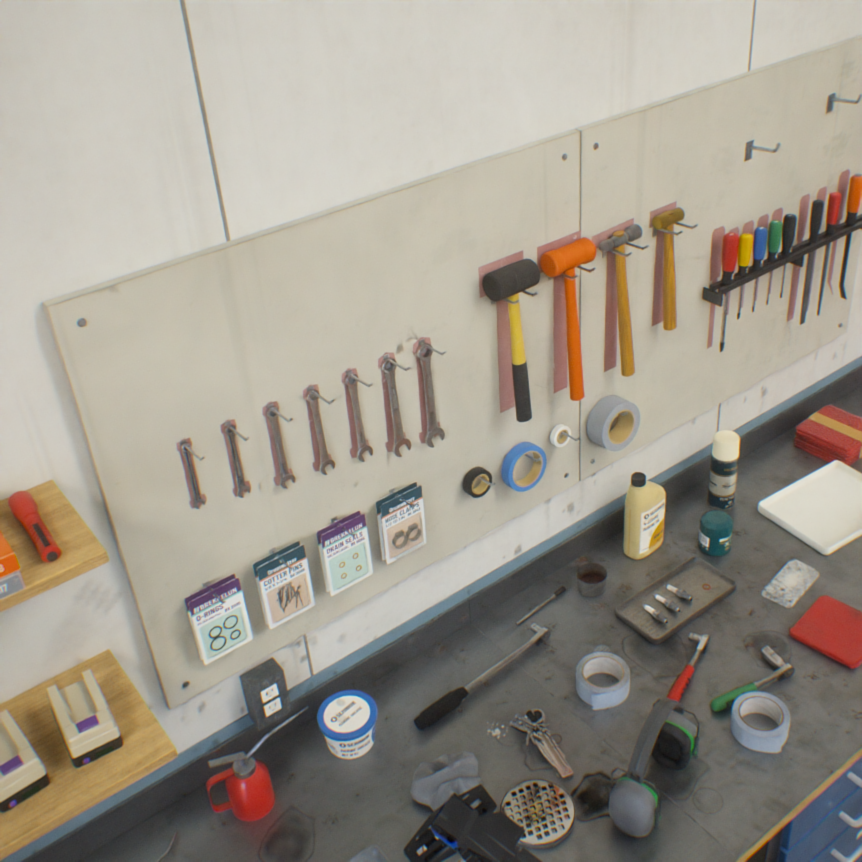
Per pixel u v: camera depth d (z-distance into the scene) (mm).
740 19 2130
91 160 1422
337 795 1984
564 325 2126
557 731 2082
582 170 1982
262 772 1936
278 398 1747
